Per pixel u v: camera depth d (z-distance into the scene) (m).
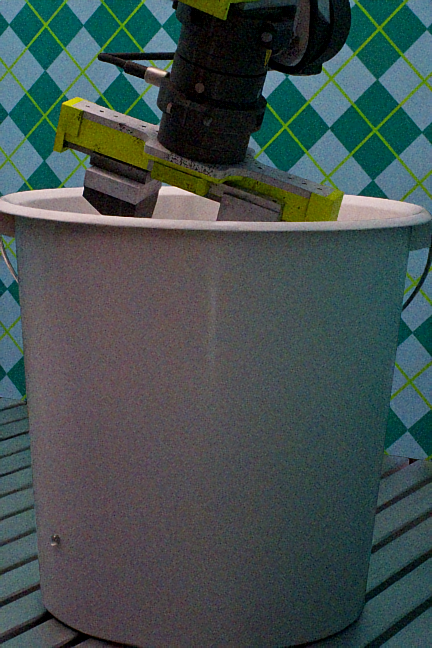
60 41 1.578
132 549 0.933
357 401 0.945
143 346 0.901
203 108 0.920
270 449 0.915
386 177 1.426
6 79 1.615
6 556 1.121
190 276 0.886
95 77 1.563
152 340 0.899
